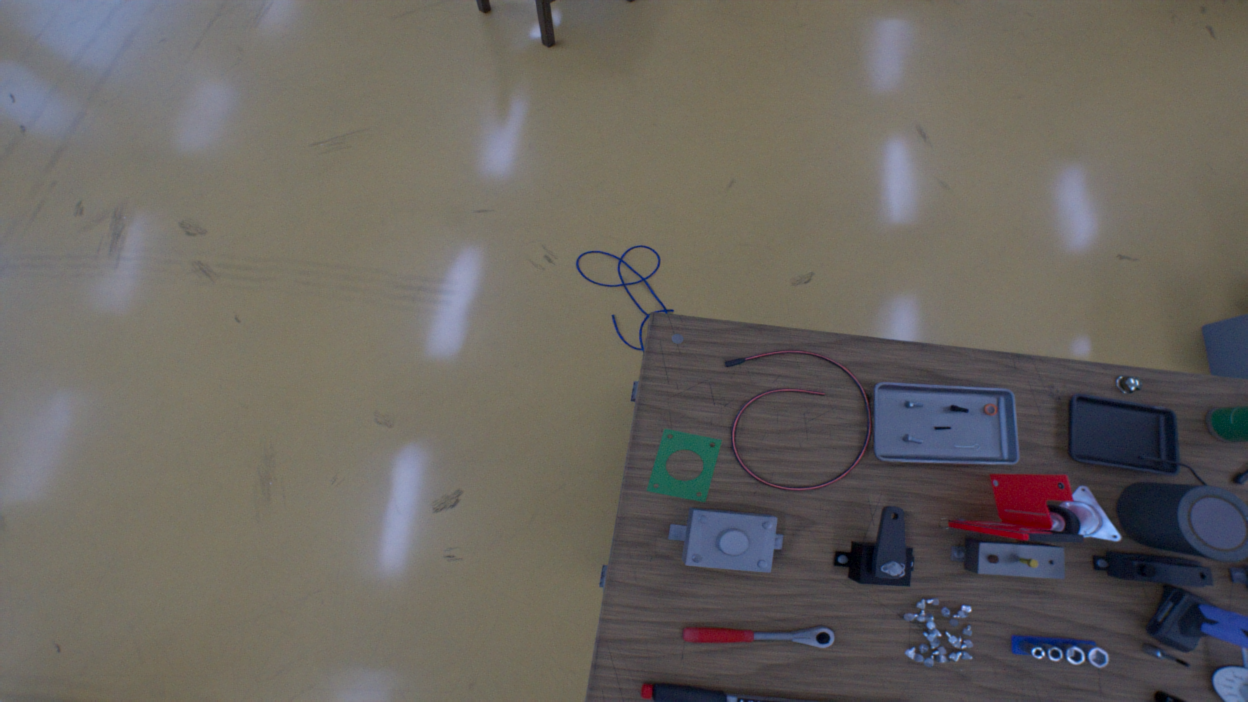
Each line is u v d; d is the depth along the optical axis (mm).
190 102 2023
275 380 1659
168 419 1604
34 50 2112
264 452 1582
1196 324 1802
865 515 784
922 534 775
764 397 842
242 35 2149
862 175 1965
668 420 827
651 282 1802
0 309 1710
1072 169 2014
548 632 1440
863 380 854
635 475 798
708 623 729
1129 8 2359
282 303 1746
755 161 1970
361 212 1865
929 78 2143
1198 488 707
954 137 2042
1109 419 836
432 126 1992
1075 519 735
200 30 2160
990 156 2018
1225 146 2088
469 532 1528
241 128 1981
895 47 2196
